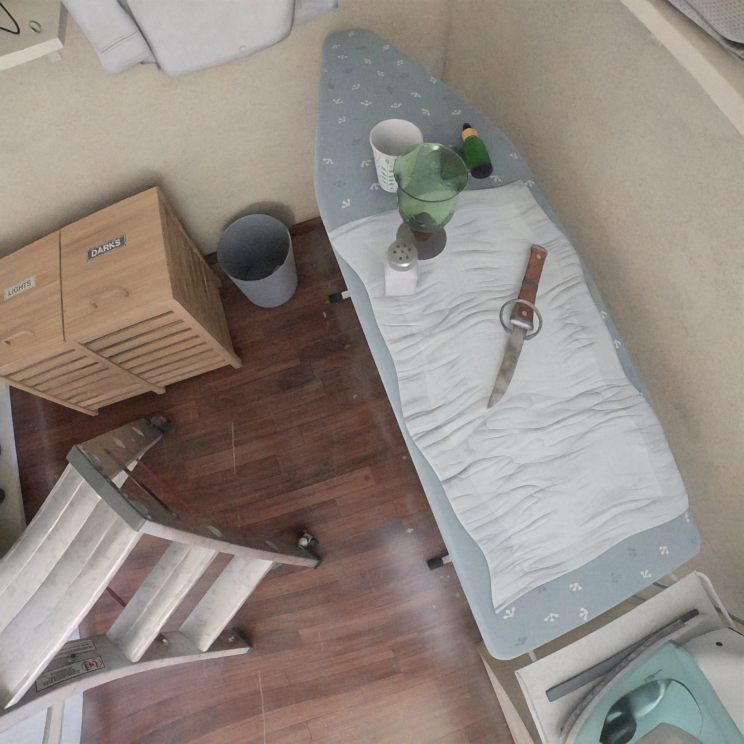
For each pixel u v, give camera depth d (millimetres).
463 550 578
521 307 684
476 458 623
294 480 1433
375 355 685
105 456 815
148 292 1002
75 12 534
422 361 675
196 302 1231
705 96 464
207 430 1488
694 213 564
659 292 701
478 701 1144
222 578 1058
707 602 542
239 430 1490
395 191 775
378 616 1267
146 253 1038
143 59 666
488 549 572
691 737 416
